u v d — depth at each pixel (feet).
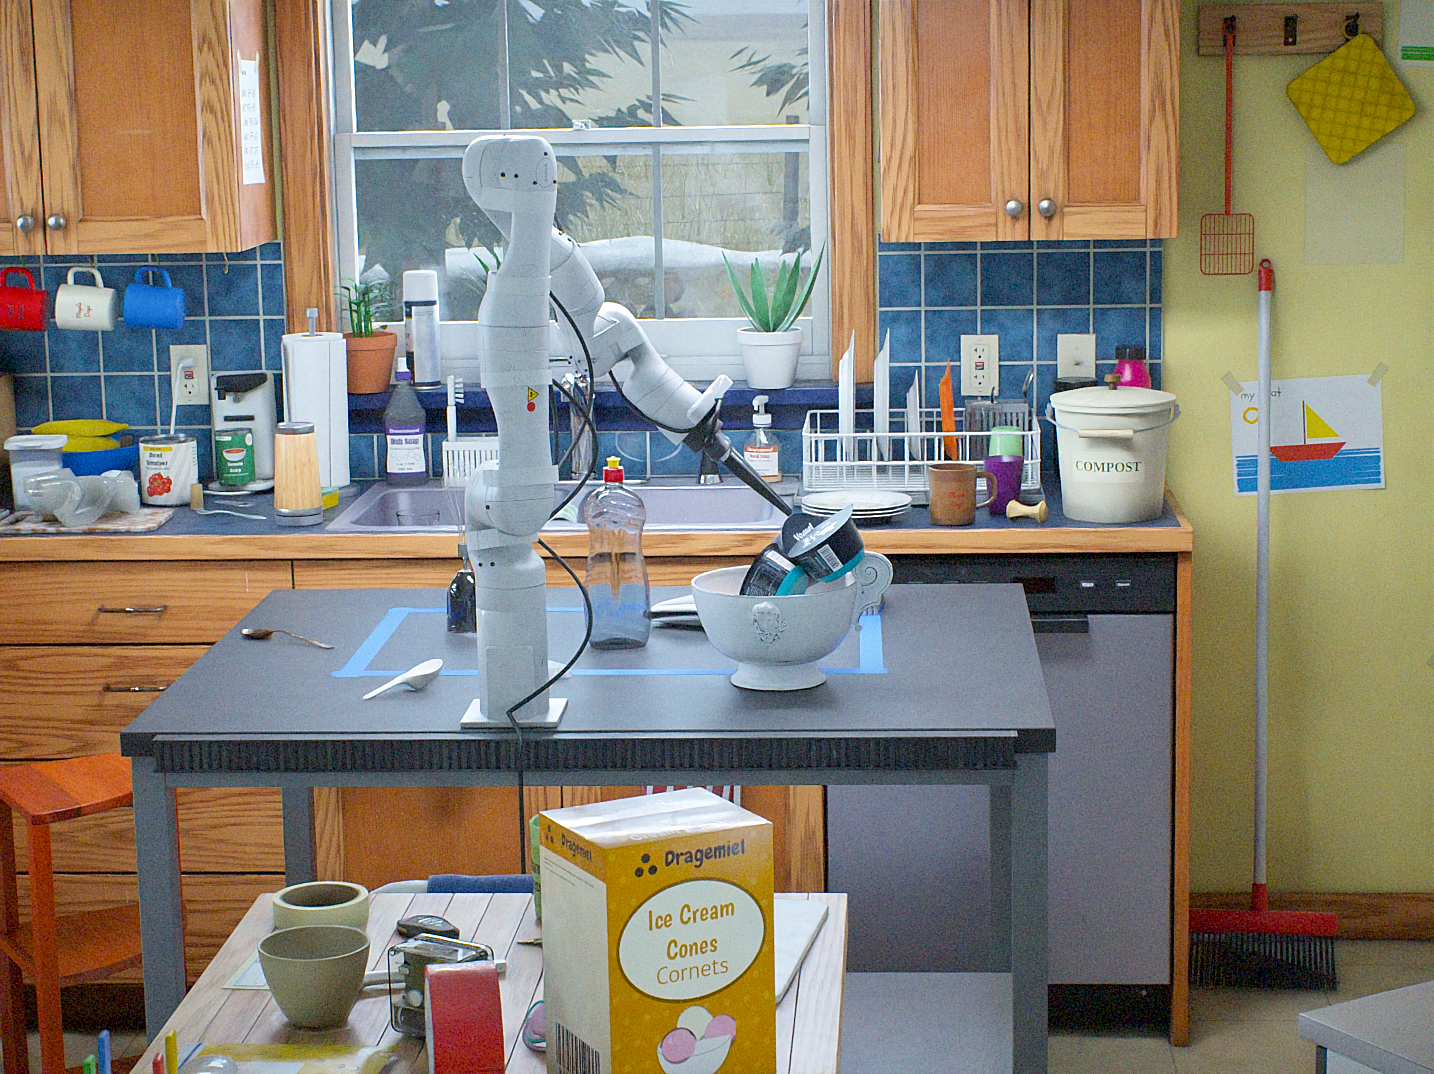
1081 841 16.248
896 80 16.440
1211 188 17.473
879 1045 14.335
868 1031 14.535
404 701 12.818
